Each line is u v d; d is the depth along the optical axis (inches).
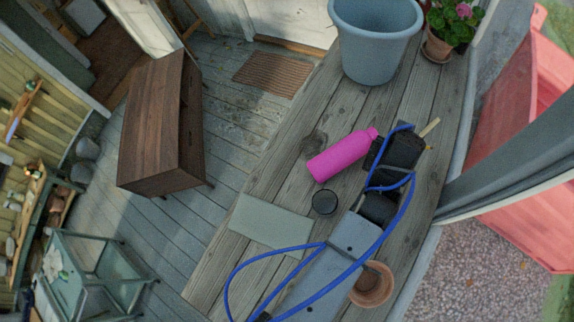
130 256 61.55
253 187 28.75
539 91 41.25
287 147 29.93
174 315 52.92
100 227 67.41
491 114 45.90
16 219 53.15
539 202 27.64
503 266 42.24
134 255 61.47
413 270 28.51
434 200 24.20
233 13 75.31
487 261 44.07
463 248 47.04
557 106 8.28
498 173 14.24
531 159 10.23
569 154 7.42
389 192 14.13
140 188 52.64
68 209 73.69
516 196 12.99
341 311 21.75
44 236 60.41
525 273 39.37
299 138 30.10
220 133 71.59
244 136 69.59
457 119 27.12
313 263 10.69
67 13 107.93
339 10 26.51
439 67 30.53
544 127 9.44
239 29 82.82
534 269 38.79
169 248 60.64
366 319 20.91
